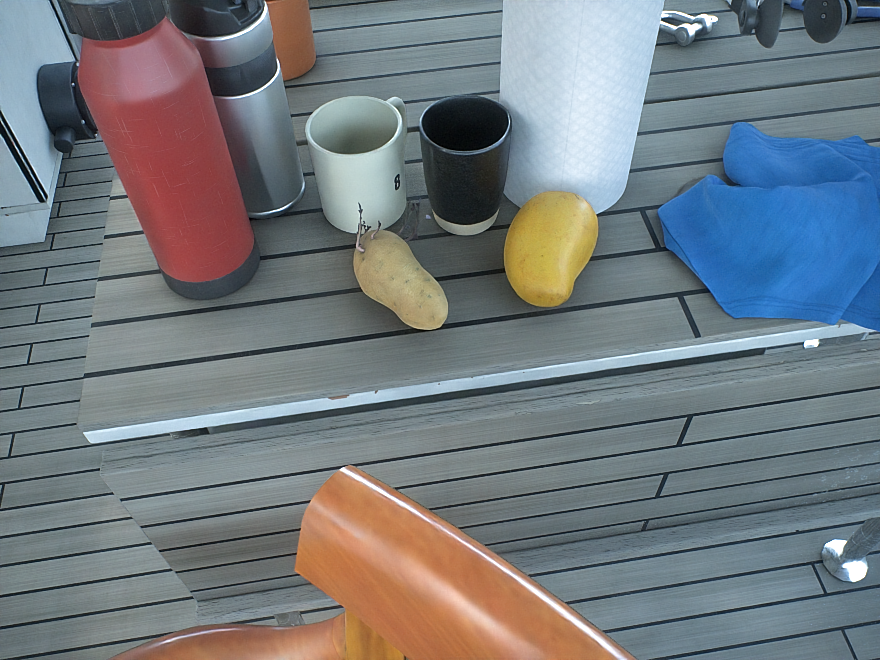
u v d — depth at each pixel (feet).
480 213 2.263
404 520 1.415
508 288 2.232
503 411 2.098
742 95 2.735
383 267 2.078
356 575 1.478
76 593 4.215
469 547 1.369
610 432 2.246
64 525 4.454
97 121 1.802
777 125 2.633
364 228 2.268
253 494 2.212
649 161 2.541
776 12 1.927
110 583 4.243
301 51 2.806
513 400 2.119
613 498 2.596
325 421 2.094
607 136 2.169
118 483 2.059
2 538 4.416
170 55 1.726
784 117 2.657
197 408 2.020
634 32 1.938
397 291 2.059
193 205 1.970
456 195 2.193
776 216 2.144
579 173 2.251
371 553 1.422
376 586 1.451
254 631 1.875
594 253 2.304
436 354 2.099
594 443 2.282
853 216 2.167
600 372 2.293
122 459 2.044
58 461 4.704
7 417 4.902
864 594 4.099
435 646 1.414
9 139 5.115
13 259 5.723
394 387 2.078
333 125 2.331
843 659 3.909
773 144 2.543
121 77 1.695
